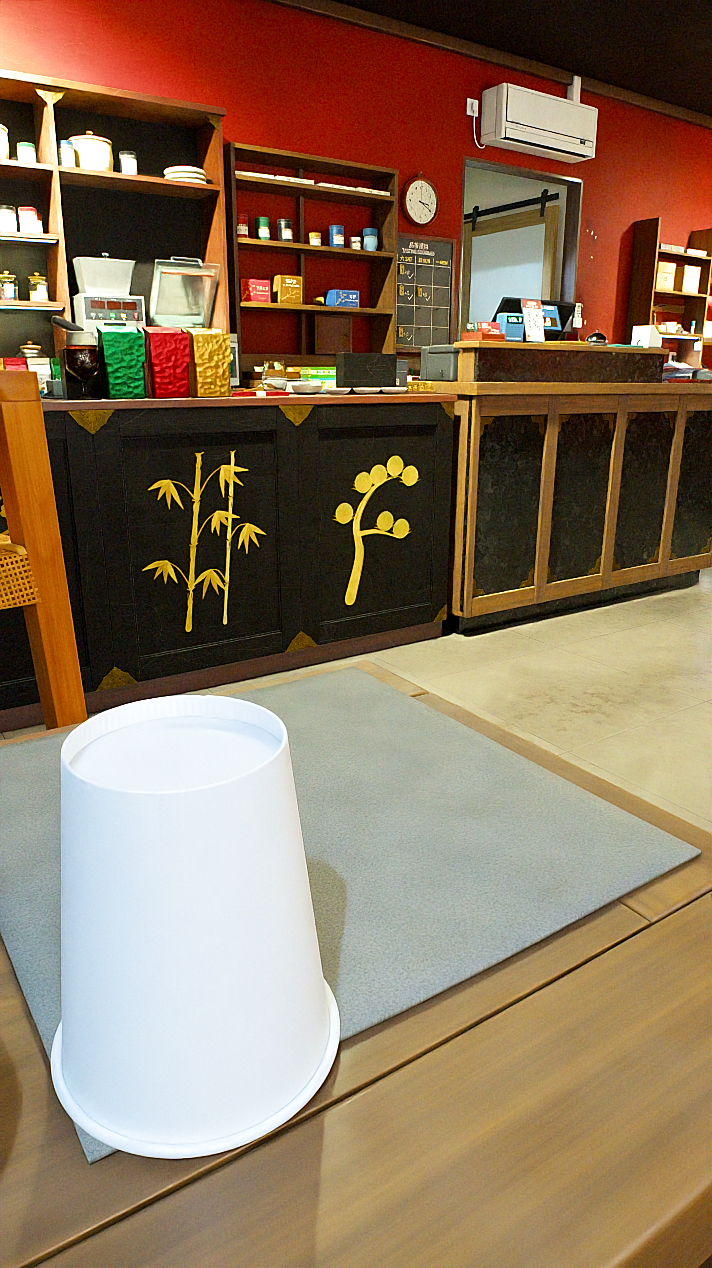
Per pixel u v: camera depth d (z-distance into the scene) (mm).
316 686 477
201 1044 184
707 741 2108
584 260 5350
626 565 3357
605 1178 185
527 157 4872
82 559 2132
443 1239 171
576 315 5409
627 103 5180
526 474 2897
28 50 3306
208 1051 185
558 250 5410
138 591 2250
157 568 2264
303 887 202
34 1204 178
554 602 3224
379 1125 199
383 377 2646
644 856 308
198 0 3617
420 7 3989
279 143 4007
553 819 334
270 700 457
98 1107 192
